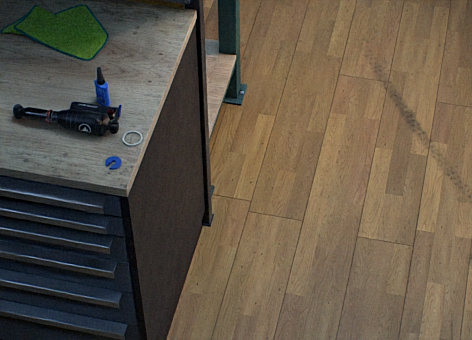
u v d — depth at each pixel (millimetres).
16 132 2501
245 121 3754
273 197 3532
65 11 2772
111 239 2550
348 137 3701
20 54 2672
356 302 3263
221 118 3765
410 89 3850
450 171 3598
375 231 3437
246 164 3626
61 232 2565
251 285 3307
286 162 3630
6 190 2456
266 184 3568
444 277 3319
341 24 4078
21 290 2836
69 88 2593
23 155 2454
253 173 3600
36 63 2651
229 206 3509
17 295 2860
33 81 2610
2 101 2567
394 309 3245
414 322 3214
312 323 3216
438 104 3800
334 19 4096
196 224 3293
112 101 2563
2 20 2756
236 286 3305
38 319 2862
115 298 2718
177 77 2708
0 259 2745
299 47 3996
